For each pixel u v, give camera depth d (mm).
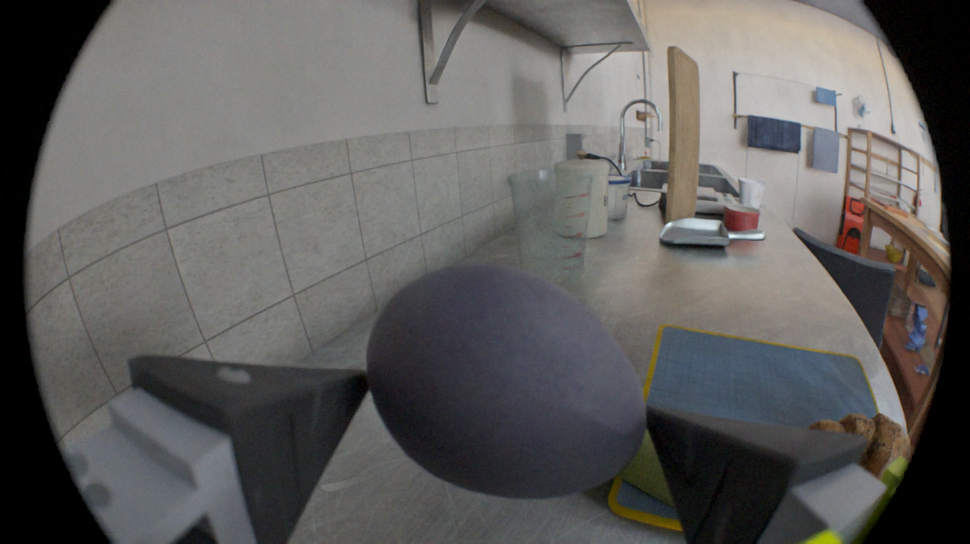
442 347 66
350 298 407
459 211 581
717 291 420
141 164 179
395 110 421
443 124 510
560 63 901
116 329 172
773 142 2587
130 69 140
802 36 2079
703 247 577
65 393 109
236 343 281
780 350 281
